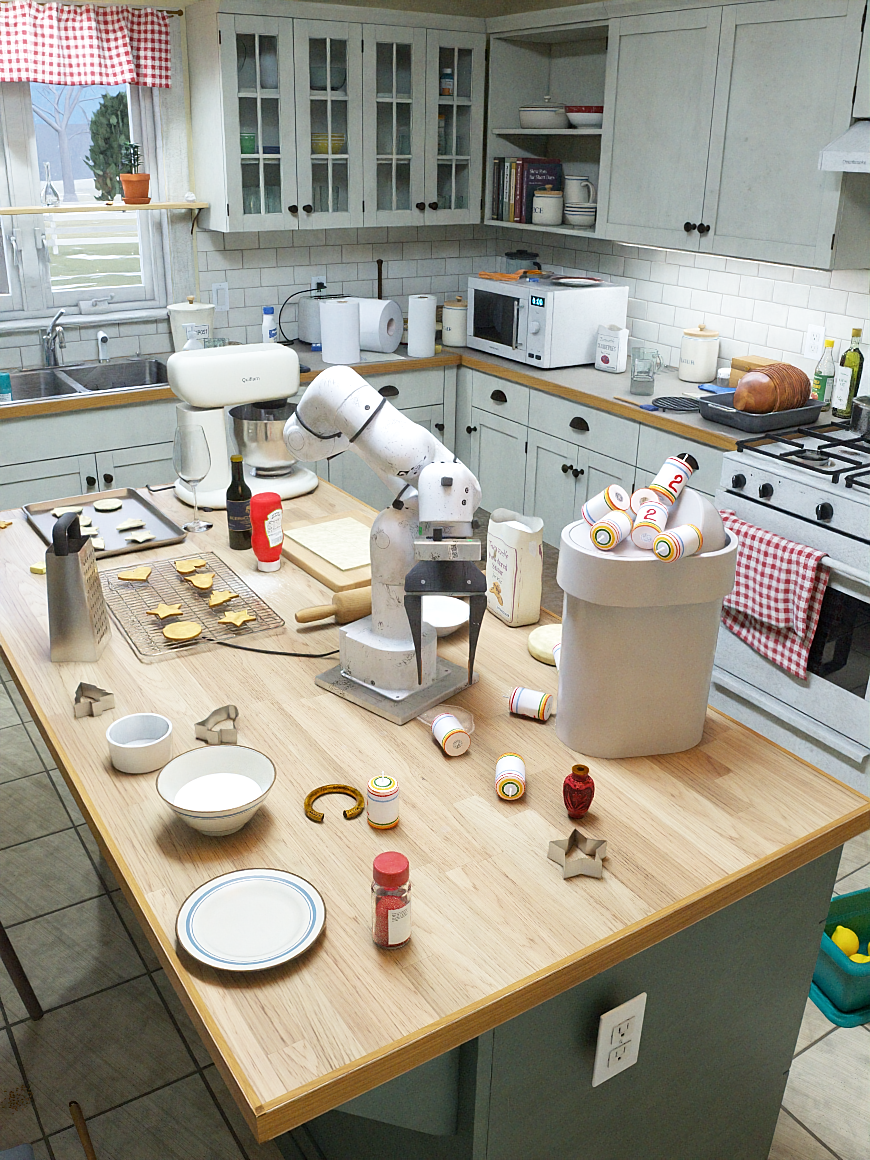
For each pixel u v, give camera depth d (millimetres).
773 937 1354
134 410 3526
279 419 2577
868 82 2720
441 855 1238
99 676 1634
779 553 2746
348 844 1255
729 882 1198
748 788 1376
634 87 3452
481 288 4083
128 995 2190
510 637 1789
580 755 1447
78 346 3922
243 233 4124
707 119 3211
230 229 3760
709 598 1349
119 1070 2005
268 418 2467
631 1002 1163
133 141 3875
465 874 1206
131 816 1297
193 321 3877
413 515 1510
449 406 4245
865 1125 1906
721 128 3173
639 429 3394
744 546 2849
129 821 1287
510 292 3930
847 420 3208
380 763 1420
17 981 2068
